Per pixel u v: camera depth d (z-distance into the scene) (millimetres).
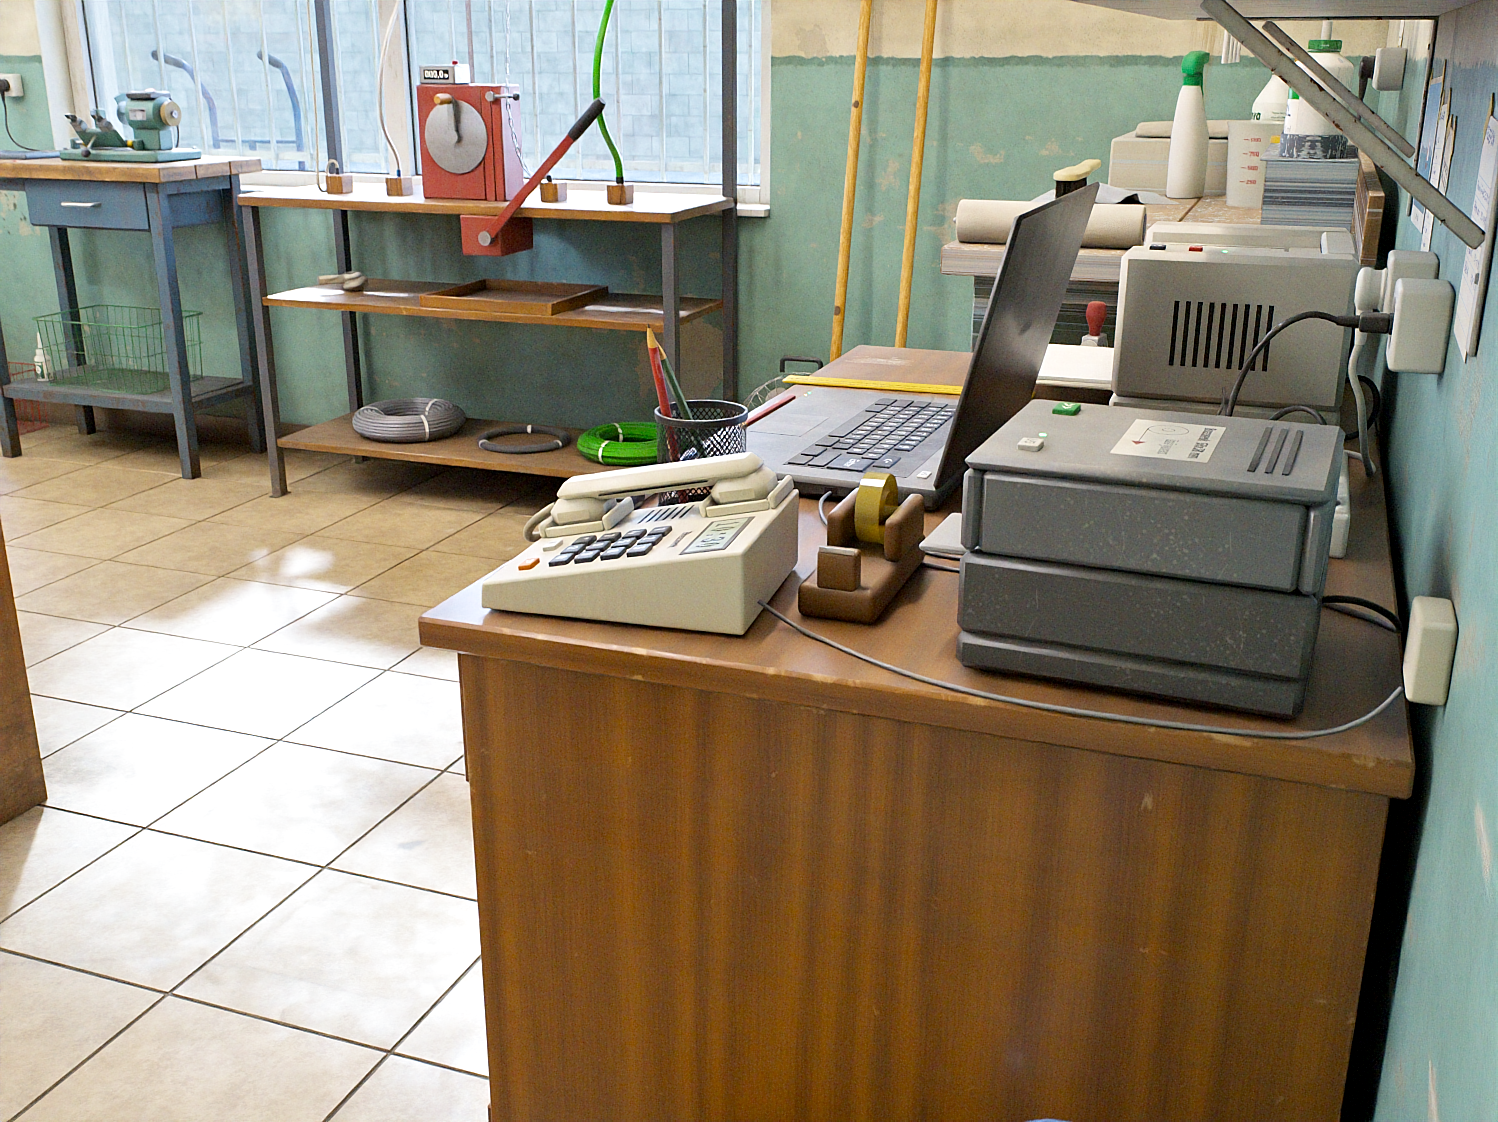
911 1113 1083
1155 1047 995
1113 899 973
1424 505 1118
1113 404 1645
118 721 2678
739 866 1071
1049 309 1539
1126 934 978
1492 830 643
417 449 3880
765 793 1044
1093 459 933
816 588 1083
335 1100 1710
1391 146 2365
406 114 4158
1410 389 1386
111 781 2458
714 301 3797
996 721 954
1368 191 1967
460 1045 1805
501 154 3570
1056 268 1484
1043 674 967
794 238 3761
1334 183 1968
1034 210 1276
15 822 2327
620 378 4055
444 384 4262
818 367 3656
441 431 3953
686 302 3781
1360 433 1340
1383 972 1008
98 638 3058
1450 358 1059
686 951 1112
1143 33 3329
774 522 1107
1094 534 926
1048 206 1324
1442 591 935
